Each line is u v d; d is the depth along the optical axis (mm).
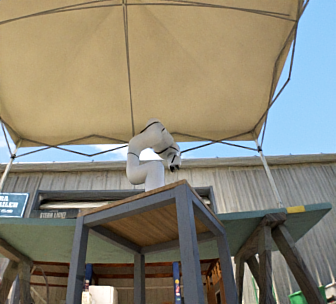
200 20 2192
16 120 2640
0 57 2063
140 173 1035
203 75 2628
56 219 973
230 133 2928
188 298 489
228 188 5081
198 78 2632
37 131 2809
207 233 944
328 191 5001
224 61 2399
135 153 1158
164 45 2469
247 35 2136
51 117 2722
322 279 3710
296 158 5429
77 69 2515
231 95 2688
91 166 5219
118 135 2876
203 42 2334
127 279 12386
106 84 2587
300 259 862
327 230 4358
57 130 2809
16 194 4815
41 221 963
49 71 2418
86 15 2213
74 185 5068
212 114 2813
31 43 2114
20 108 2551
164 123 2845
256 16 1989
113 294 5939
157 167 1014
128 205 738
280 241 964
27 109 2597
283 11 1885
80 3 2118
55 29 2140
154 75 2573
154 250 1008
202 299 494
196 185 5123
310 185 5078
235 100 2718
